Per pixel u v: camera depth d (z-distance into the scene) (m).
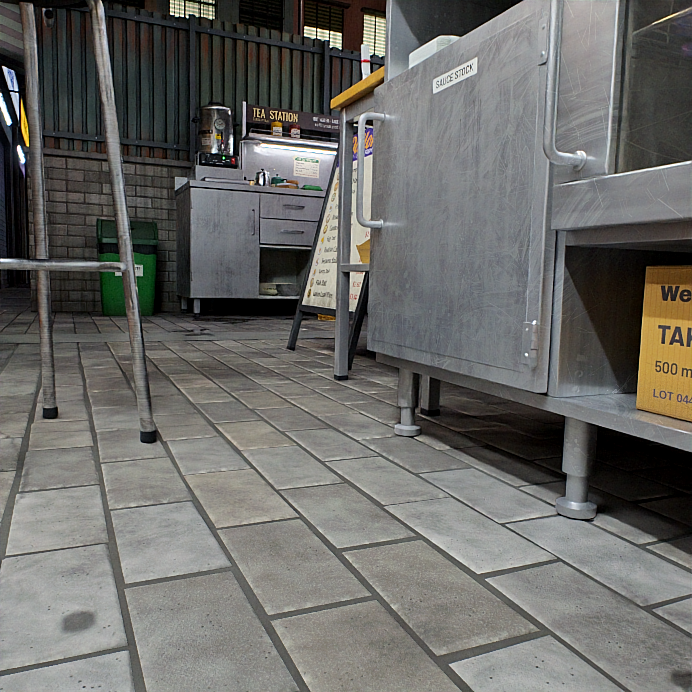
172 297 4.716
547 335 0.747
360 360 2.228
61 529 0.703
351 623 0.527
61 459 0.962
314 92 5.107
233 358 2.193
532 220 0.747
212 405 1.395
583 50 0.664
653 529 0.742
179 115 4.708
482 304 0.838
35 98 1.108
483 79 0.827
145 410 1.057
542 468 0.983
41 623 0.512
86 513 0.752
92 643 0.486
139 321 1.044
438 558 0.654
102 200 4.454
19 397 1.426
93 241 4.457
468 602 0.565
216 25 4.748
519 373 0.774
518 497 0.845
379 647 0.493
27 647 0.480
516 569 0.638
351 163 1.711
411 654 0.485
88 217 4.429
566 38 0.686
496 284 0.810
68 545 0.665
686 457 1.064
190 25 4.622
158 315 4.355
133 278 1.034
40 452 0.996
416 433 1.160
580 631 0.522
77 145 4.454
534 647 0.499
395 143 1.048
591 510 0.768
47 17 1.109
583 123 0.666
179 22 4.627
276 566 0.627
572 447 0.769
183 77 4.692
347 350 1.763
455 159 0.889
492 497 0.843
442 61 0.917
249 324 3.739
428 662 0.475
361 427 1.216
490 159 0.816
